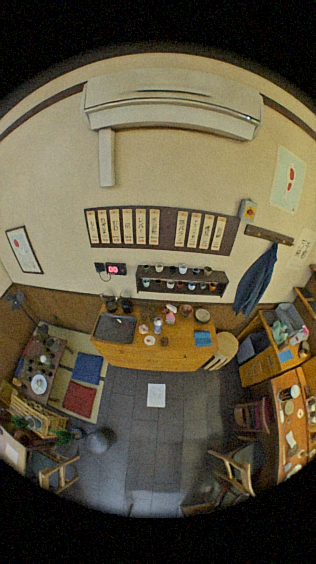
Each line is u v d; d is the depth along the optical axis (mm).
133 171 630
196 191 686
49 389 922
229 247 884
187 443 813
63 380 1274
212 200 709
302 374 687
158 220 797
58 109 274
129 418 1060
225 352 1268
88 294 1295
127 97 237
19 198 649
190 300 1272
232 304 1271
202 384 1407
